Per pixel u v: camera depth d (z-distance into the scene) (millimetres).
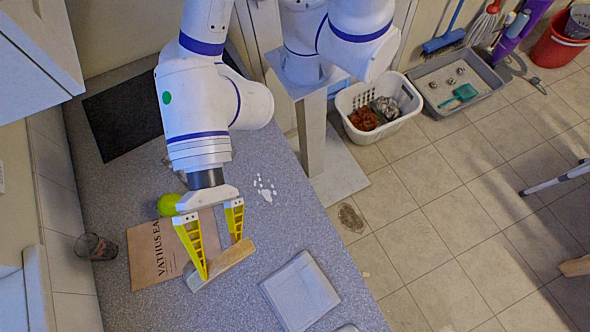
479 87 2075
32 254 635
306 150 1580
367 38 740
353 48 775
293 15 853
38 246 644
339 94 1841
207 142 486
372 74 846
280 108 1788
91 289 788
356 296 769
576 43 1929
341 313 755
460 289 1594
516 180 1825
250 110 592
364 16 703
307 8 829
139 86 1081
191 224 500
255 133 982
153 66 1123
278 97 1698
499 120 2000
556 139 1923
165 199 829
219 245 836
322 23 829
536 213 1738
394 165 1903
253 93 599
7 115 424
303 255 800
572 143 1907
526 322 1518
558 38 1947
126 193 917
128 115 1031
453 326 1526
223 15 582
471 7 1825
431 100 2050
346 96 1890
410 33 1763
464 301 1570
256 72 1467
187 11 571
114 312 781
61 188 858
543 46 2058
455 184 1833
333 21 739
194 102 481
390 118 1979
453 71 2141
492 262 1641
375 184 1857
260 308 768
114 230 871
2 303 597
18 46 365
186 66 479
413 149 1943
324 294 759
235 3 1137
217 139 497
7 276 618
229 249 517
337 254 814
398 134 1993
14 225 656
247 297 781
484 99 2072
